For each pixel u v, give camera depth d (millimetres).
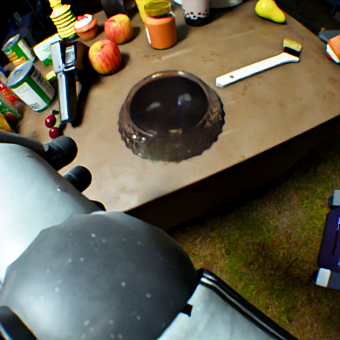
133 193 303
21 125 406
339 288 672
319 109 305
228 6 454
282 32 398
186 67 382
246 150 300
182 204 502
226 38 405
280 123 307
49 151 121
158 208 435
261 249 981
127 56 425
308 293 834
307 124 299
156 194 297
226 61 375
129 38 435
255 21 425
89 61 374
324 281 718
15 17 1673
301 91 325
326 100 310
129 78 394
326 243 816
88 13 2315
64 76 323
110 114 365
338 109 299
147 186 303
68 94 331
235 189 647
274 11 380
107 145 341
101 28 506
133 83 386
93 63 367
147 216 471
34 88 340
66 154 135
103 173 323
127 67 409
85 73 373
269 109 320
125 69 408
